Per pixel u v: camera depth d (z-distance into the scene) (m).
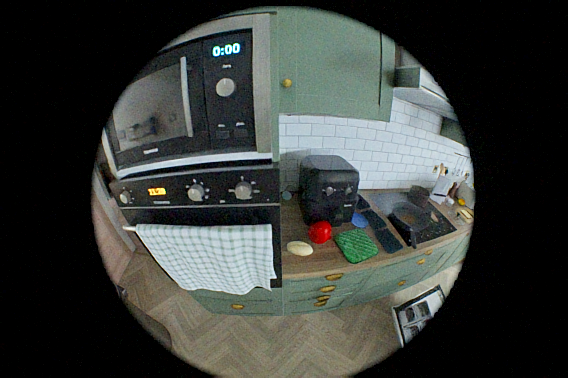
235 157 0.380
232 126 0.332
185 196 0.380
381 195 1.052
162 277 1.333
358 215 0.856
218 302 0.845
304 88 0.498
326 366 0.731
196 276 0.488
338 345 0.874
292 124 0.867
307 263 0.624
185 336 0.867
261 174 0.362
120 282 1.109
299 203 0.921
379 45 0.377
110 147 0.297
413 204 0.863
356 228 0.775
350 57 0.423
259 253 0.417
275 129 0.349
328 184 0.655
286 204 0.982
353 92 0.504
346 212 0.752
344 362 0.736
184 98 0.247
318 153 0.972
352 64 0.439
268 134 0.339
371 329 0.938
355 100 0.515
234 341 0.916
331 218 0.761
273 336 0.978
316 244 0.711
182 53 0.218
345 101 0.518
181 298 1.178
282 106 0.526
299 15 0.328
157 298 1.109
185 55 0.222
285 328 1.040
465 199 0.883
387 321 0.963
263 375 0.685
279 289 0.733
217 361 0.740
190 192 0.350
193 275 0.497
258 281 0.556
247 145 0.360
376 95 0.504
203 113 0.307
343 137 0.920
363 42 0.380
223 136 0.339
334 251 0.671
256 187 0.380
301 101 0.519
